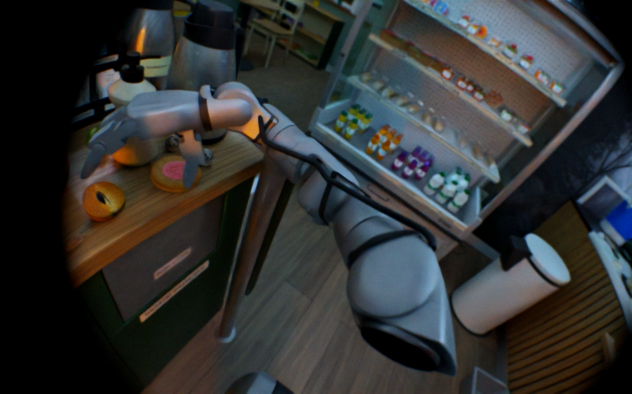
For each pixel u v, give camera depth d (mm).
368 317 172
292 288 1346
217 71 408
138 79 311
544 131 1810
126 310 432
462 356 1516
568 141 1772
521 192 2076
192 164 339
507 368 1458
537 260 1319
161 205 363
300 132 352
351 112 1903
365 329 182
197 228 515
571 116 1692
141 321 498
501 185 2114
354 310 181
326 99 1583
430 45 1726
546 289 1331
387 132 1948
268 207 553
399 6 1601
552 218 2012
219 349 999
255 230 595
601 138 1667
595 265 1341
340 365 1179
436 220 1664
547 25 1345
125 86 304
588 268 1368
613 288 1138
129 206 337
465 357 1520
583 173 1822
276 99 2723
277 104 2655
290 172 338
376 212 254
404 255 188
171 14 443
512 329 1642
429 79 1834
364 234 230
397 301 163
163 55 471
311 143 338
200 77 399
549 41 1447
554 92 1312
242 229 1452
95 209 283
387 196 1717
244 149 537
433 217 1662
